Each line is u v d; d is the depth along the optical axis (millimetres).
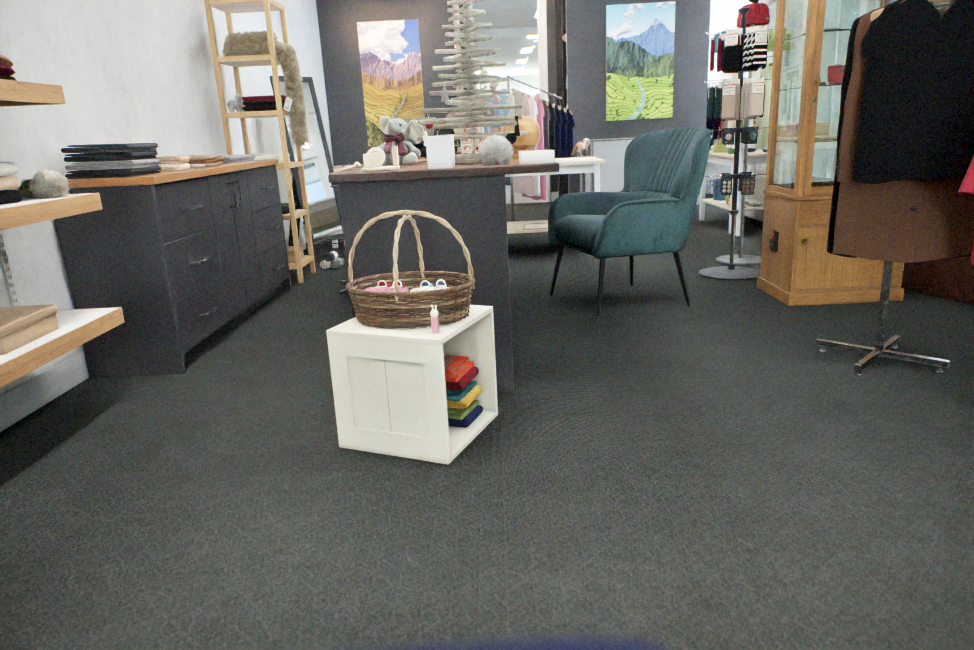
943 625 1448
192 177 3383
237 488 2150
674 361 3080
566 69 8991
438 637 1477
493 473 2161
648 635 1454
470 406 2501
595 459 2219
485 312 2431
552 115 6856
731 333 3436
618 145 6517
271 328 3942
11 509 2100
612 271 4998
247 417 2695
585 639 287
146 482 2220
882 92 2481
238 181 3931
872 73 2473
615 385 2833
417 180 2586
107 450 2468
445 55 8132
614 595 1580
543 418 2548
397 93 8215
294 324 4002
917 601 1520
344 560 1759
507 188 9681
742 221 5085
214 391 2994
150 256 3098
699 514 1885
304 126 4907
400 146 2946
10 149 2829
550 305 4141
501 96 6679
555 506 1958
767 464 2136
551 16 9127
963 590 1549
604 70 8167
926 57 2423
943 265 3851
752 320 3636
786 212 3866
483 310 2438
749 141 4352
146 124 3936
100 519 2015
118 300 3152
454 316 2274
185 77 4469
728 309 3865
